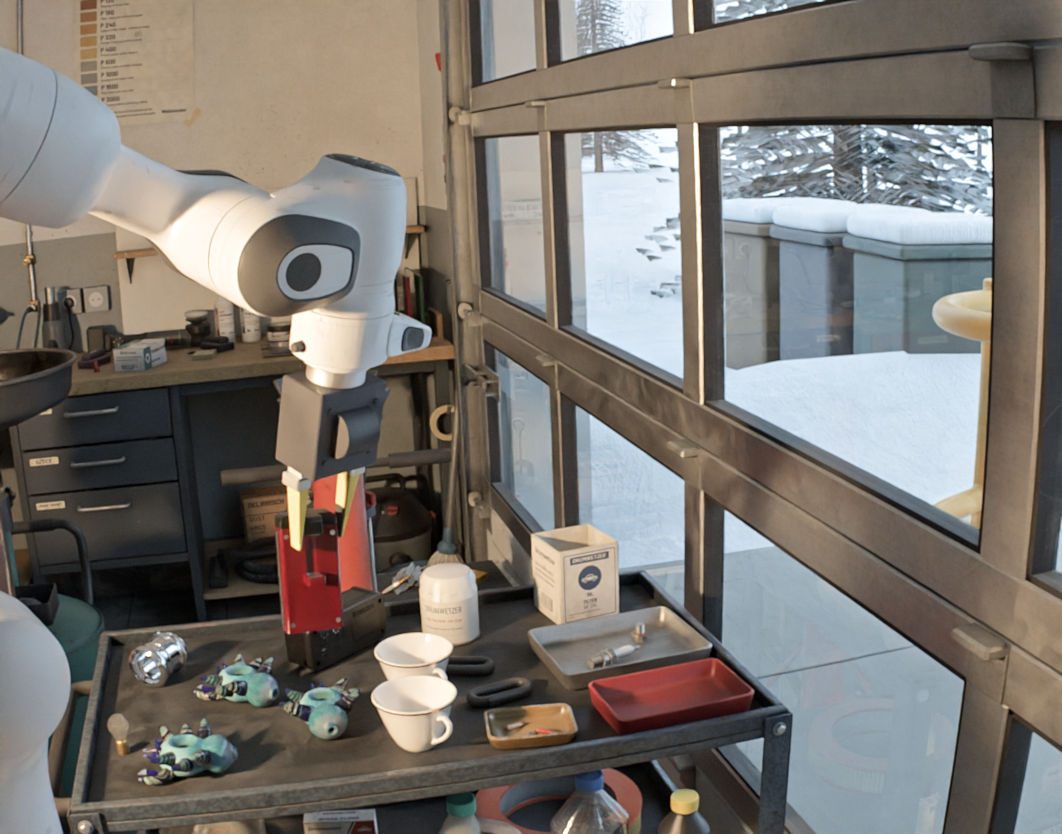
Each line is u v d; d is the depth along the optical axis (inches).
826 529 51.54
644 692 54.08
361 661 59.11
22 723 25.73
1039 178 33.98
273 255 34.76
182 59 143.78
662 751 49.44
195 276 37.44
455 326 121.41
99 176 29.38
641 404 74.31
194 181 37.19
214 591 140.46
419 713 48.09
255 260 34.72
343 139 152.24
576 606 62.60
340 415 40.20
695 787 70.96
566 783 67.82
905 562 44.97
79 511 130.74
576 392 88.26
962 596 41.05
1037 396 35.72
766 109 52.35
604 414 82.07
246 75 146.81
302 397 40.09
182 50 143.45
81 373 133.21
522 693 54.40
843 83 45.18
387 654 55.30
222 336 142.69
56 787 47.86
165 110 144.88
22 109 26.70
